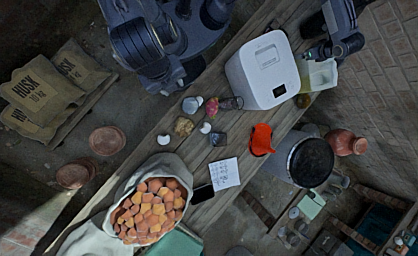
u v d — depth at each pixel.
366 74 1.226
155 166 0.663
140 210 0.546
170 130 0.857
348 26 0.500
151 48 0.253
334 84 0.764
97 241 0.636
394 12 0.863
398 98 1.211
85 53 1.396
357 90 1.389
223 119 0.926
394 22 0.892
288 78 0.739
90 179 1.529
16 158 1.497
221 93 0.901
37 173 1.558
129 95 1.669
